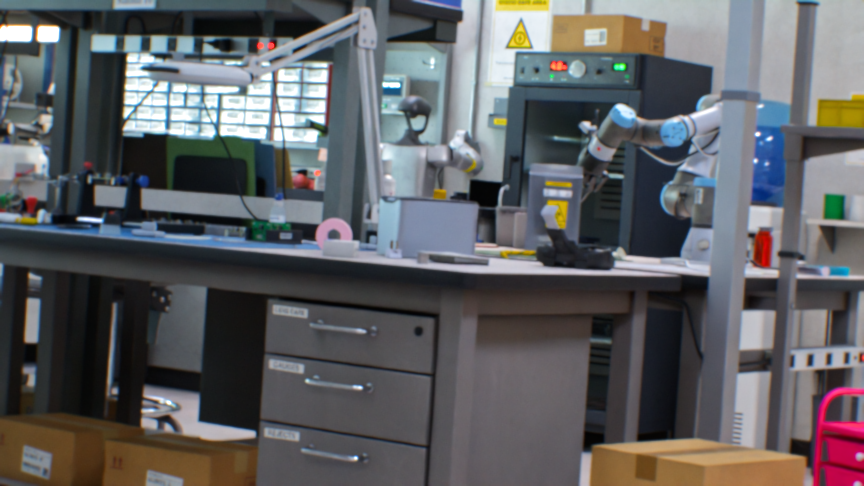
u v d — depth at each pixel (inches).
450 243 159.70
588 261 159.85
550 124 318.68
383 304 146.93
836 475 136.83
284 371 151.36
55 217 177.48
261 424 152.58
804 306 187.54
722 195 163.40
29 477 186.35
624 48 305.00
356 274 145.27
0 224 169.52
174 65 154.36
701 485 140.59
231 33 215.48
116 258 163.01
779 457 148.16
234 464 176.25
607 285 154.07
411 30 192.93
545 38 333.17
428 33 200.09
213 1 178.77
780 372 176.29
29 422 187.47
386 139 350.81
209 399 217.61
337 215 184.84
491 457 150.29
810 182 304.65
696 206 195.69
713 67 314.76
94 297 208.00
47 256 167.73
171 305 349.91
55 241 163.60
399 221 158.43
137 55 380.88
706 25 315.64
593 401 312.49
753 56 162.85
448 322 142.89
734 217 162.72
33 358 338.65
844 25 301.92
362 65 173.90
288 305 151.26
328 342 148.92
